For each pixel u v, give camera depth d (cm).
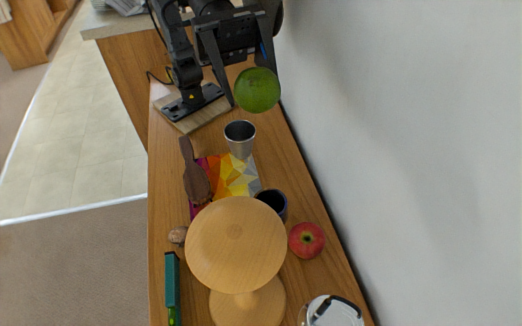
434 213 30.1
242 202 30.4
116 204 152.5
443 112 26.2
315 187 64.6
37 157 175.6
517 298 20.4
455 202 26.7
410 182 33.5
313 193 63.3
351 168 48.6
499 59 19.2
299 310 48.1
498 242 22.2
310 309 42.4
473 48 21.3
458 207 26.4
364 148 42.9
